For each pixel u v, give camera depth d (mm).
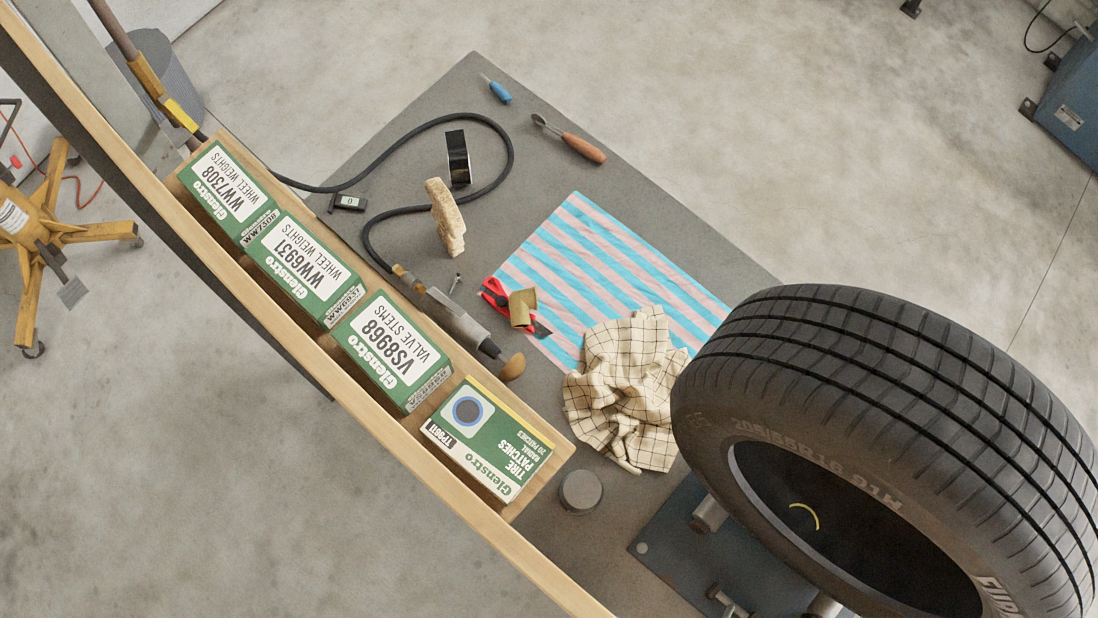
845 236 2441
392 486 2133
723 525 1251
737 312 942
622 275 1426
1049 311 2354
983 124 2629
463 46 2692
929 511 645
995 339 2315
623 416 1298
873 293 786
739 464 1204
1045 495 629
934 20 2812
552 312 1398
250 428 2182
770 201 2482
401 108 2591
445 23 2731
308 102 2599
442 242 1446
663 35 2725
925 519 655
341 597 2013
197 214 977
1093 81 2278
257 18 2744
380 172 1499
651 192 1491
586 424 1324
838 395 710
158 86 1044
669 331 1388
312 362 462
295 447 2166
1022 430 643
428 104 1559
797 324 804
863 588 1039
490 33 2715
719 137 2568
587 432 1317
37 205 2228
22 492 2074
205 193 932
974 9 2850
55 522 2047
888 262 2410
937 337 705
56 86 540
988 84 2702
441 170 1502
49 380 2213
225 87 2625
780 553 1129
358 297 929
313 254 903
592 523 1263
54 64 549
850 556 1168
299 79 2636
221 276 482
